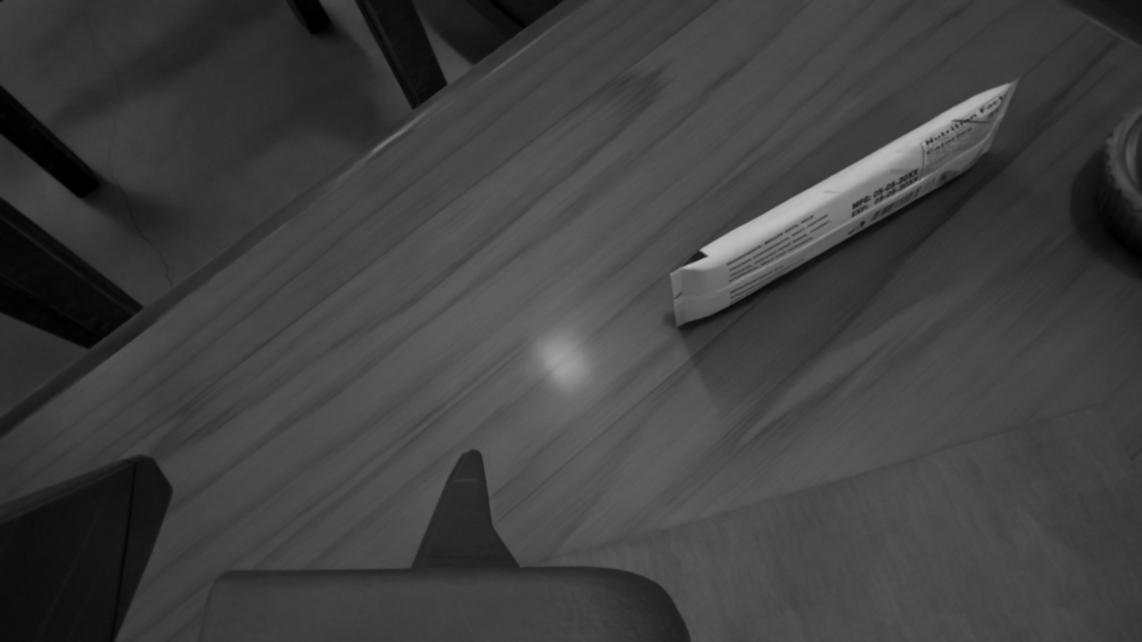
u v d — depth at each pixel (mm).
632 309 343
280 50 1545
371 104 1445
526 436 327
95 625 131
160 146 1490
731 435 313
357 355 356
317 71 1503
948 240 332
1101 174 323
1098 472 283
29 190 1501
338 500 329
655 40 404
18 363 1333
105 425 362
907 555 283
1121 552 271
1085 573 271
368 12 997
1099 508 278
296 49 1538
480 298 358
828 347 321
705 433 315
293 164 1415
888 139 357
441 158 395
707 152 370
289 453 341
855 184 303
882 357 316
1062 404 297
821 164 358
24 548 115
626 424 322
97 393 371
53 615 121
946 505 287
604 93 395
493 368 342
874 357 316
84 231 1433
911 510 289
